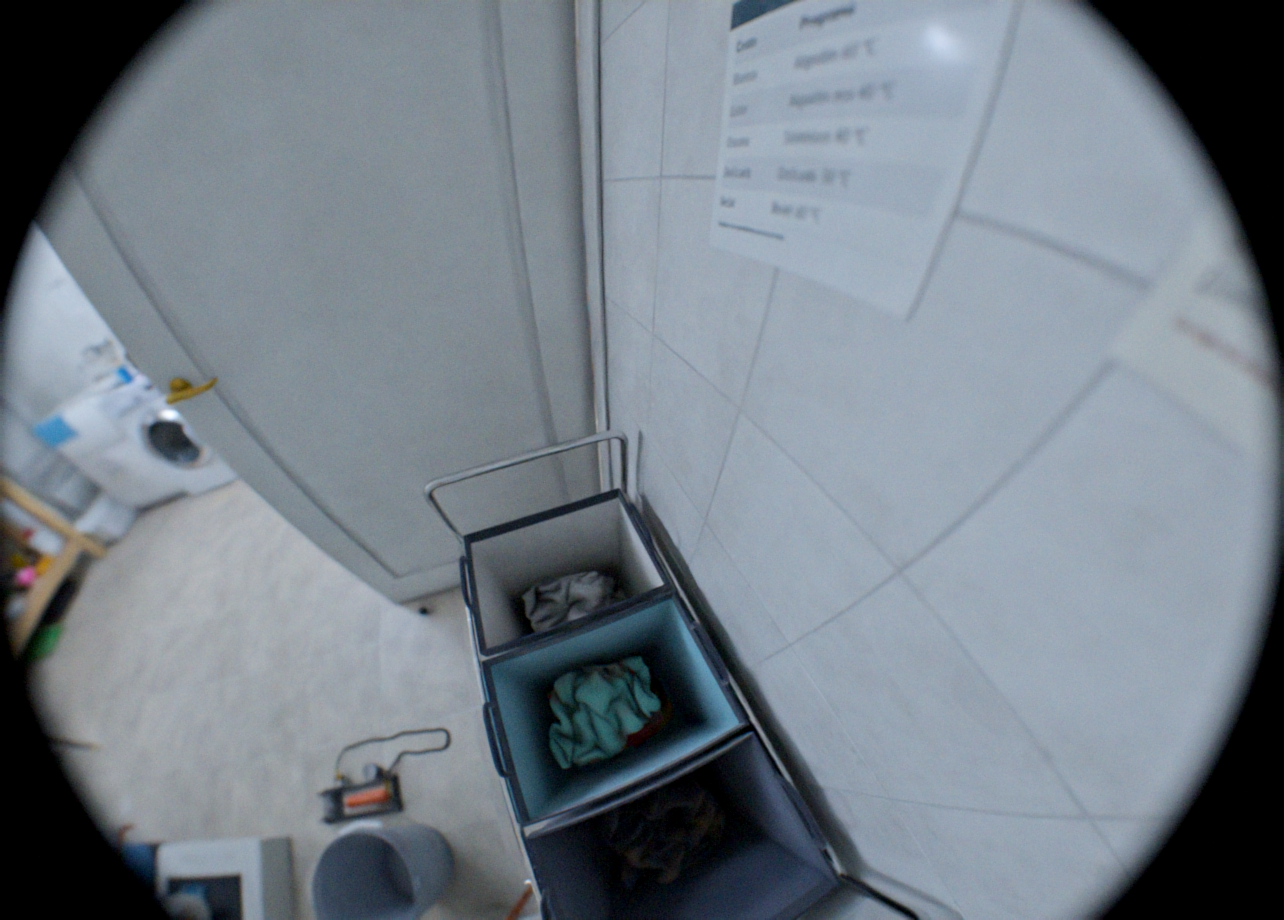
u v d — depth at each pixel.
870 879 0.230
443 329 0.552
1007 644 0.119
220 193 0.234
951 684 0.153
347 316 0.451
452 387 0.640
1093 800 0.062
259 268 0.327
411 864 0.405
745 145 0.184
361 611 1.030
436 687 0.882
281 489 0.578
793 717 0.352
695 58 0.180
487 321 0.580
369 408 0.580
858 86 0.103
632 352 0.527
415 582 1.019
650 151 0.290
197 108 0.152
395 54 0.234
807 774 0.342
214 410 0.404
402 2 0.190
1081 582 0.085
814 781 0.328
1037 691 0.101
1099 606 0.077
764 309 0.239
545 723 0.606
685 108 0.218
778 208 0.186
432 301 0.508
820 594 0.267
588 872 0.364
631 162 0.332
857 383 0.185
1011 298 0.092
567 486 1.010
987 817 0.117
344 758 0.670
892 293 0.142
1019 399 0.102
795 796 0.275
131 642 0.675
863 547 0.212
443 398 0.647
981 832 0.118
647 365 0.487
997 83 0.057
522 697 0.542
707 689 0.495
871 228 0.138
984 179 0.082
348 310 0.446
